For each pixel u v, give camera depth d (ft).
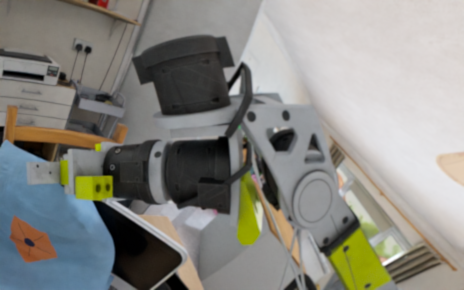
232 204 0.355
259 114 0.217
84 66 4.511
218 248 4.389
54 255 1.324
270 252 2.736
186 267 1.760
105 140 2.096
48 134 2.016
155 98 3.979
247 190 0.328
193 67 0.283
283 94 3.854
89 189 0.563
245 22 1.310
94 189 0.560
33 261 1.424
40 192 1.084
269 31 2.129
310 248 4.866
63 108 4.276
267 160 0.244
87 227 1.113
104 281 1.254
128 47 4.007
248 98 0.217
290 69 2.781
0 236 1.517
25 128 1.927
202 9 1.960
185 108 0.346
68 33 3.842
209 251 4.778
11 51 3.498
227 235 4.228
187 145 0.437
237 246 3.581
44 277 1.369
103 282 1.255
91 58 4.339
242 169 0.296
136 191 0.588
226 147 0.339
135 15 3.340
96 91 4.900
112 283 1.499
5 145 1.434
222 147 0.347
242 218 0.365
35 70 3.525
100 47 4.101
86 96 4.933
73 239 1.158
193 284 1.645
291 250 0.372
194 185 0.421
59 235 1.154
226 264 3.709
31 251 1.384
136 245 1.220
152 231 1.127
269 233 2.641
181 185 0.452
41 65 3.452
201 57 0.263
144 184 0.539
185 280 1.662
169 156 0.470
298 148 0.173
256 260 3.073
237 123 0.260
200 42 0.242
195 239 5.632
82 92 4.919
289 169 0.208
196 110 0.329
